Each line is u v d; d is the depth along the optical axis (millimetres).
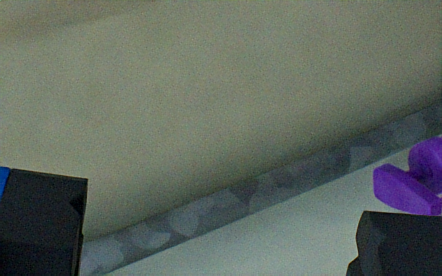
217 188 978
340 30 1005
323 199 1010
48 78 851
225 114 955
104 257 866
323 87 1012
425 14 1061
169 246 900
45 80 850
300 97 999
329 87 1016
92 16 861
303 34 981
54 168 873
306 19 980
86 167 890
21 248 113
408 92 1080
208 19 921
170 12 899
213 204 921
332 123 1032
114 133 897
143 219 940
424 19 1062
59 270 114
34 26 836
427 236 122
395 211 980
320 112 1019
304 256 924
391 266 116
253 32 950
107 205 911
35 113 851
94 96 878
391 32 1043
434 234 123
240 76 953
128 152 910
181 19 906
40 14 837
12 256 113
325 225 970
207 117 946
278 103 986
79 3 853
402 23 1048
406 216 126
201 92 935
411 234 123
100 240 878
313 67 996
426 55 1079
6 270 114
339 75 1019
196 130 944
